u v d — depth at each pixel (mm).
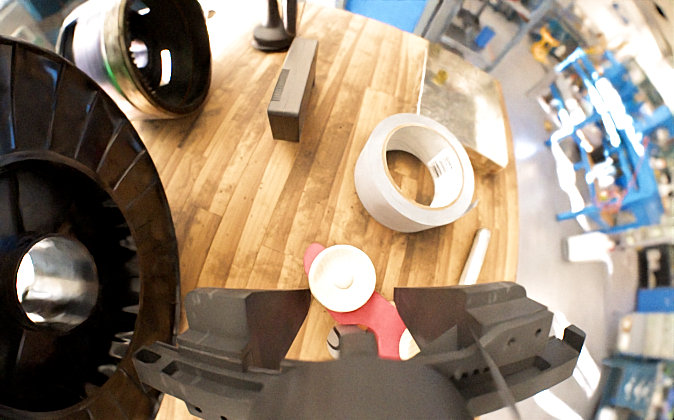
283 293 91
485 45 915
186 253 155
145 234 113
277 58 231
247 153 189
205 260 157
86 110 60
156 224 128
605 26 1614
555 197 1458
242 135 193
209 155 182
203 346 54
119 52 75
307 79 151
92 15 56
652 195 495
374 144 159
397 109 233
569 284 1222
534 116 1777
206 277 153
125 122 91
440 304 72
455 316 62
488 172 221
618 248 1627
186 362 51
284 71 150
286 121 147
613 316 1260
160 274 122
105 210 86
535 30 2895
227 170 181
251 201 177
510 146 257
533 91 1752
